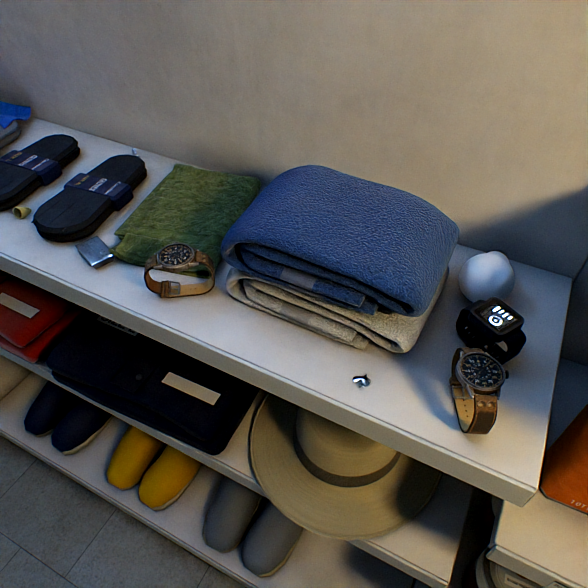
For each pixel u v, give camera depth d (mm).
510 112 506
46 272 605
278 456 759
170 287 571
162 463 1172
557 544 513
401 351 493
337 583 1052
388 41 517
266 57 597
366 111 581
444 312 556
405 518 698
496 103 507
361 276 453
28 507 1303
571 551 508
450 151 564
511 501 436
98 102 792
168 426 771
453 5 467
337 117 604
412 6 484
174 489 1157
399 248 476
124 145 824
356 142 615
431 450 443
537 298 571
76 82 785
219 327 541
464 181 580
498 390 416
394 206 522
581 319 629
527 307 561
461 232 629
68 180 749
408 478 734
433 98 534
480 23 466
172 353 825
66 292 601
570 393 642
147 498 1140
